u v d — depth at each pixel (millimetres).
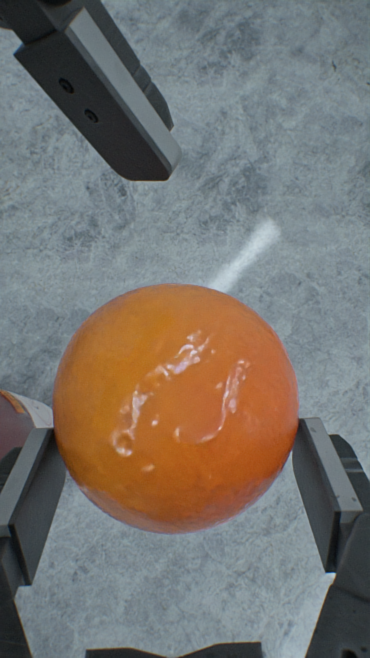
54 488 130
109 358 109
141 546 394
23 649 72
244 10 565
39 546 117
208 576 388
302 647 374
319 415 427
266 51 548
